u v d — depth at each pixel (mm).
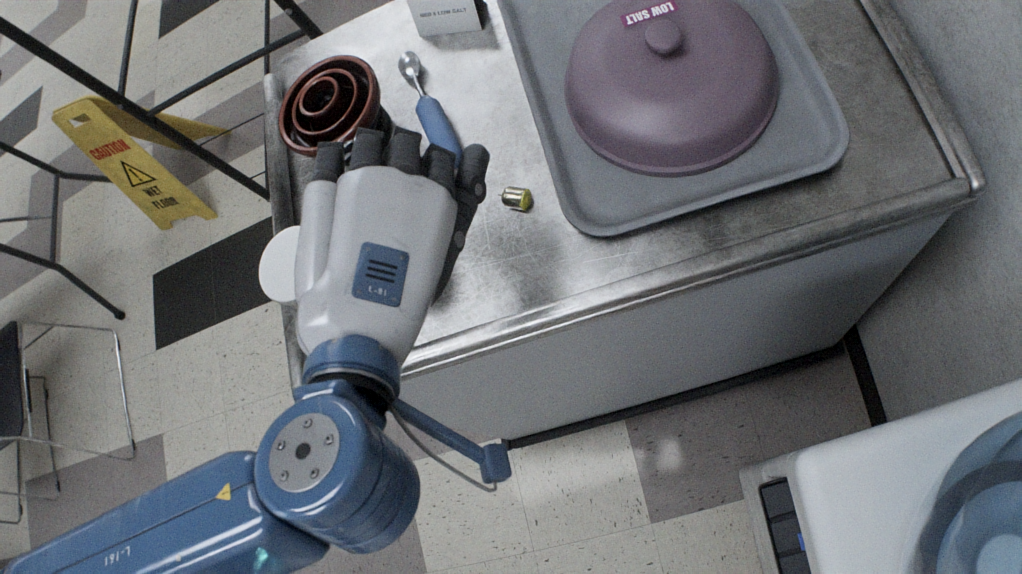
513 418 1204
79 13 2819
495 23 758
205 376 2008
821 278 743
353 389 386
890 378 1194
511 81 734
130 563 353
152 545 354
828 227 564
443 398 905
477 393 924
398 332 418
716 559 1440
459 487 1669
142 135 2030
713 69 587
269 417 1896
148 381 2094
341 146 467
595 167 677
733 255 589
